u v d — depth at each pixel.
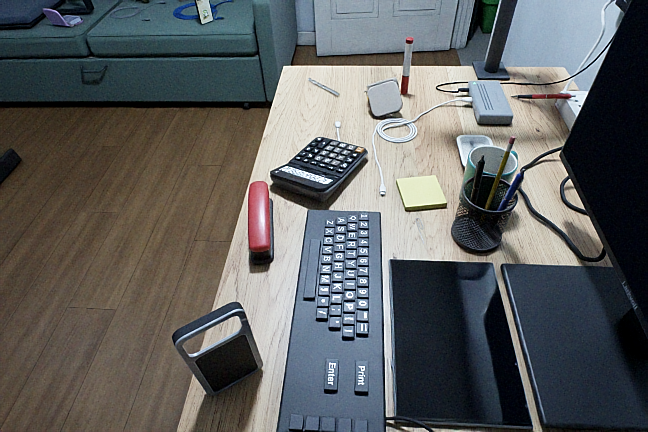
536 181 0.780
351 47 2.705
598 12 1.007
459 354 0.545
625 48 0.497
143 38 2.068
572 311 0.578
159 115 2.333
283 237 0.707
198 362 0.461
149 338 1.391
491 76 1.038
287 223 0.729
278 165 0.839
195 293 1.508
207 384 0.501
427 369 0.532
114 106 2.419
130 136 2.203
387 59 2.692
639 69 0.471
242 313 0.444
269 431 0.497
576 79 1.108
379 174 0.809
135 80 2.241
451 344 0.555
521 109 0.947
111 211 1.816
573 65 1.125
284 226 0.725
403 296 0.608
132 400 1.250
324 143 0.855
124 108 2.399
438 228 0.709
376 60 2.688
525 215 0.722
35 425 1.207
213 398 0.526
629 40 0.490
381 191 0.769
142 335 1.399
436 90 1.015
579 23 1.097
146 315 1.452
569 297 0.594
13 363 1.343
